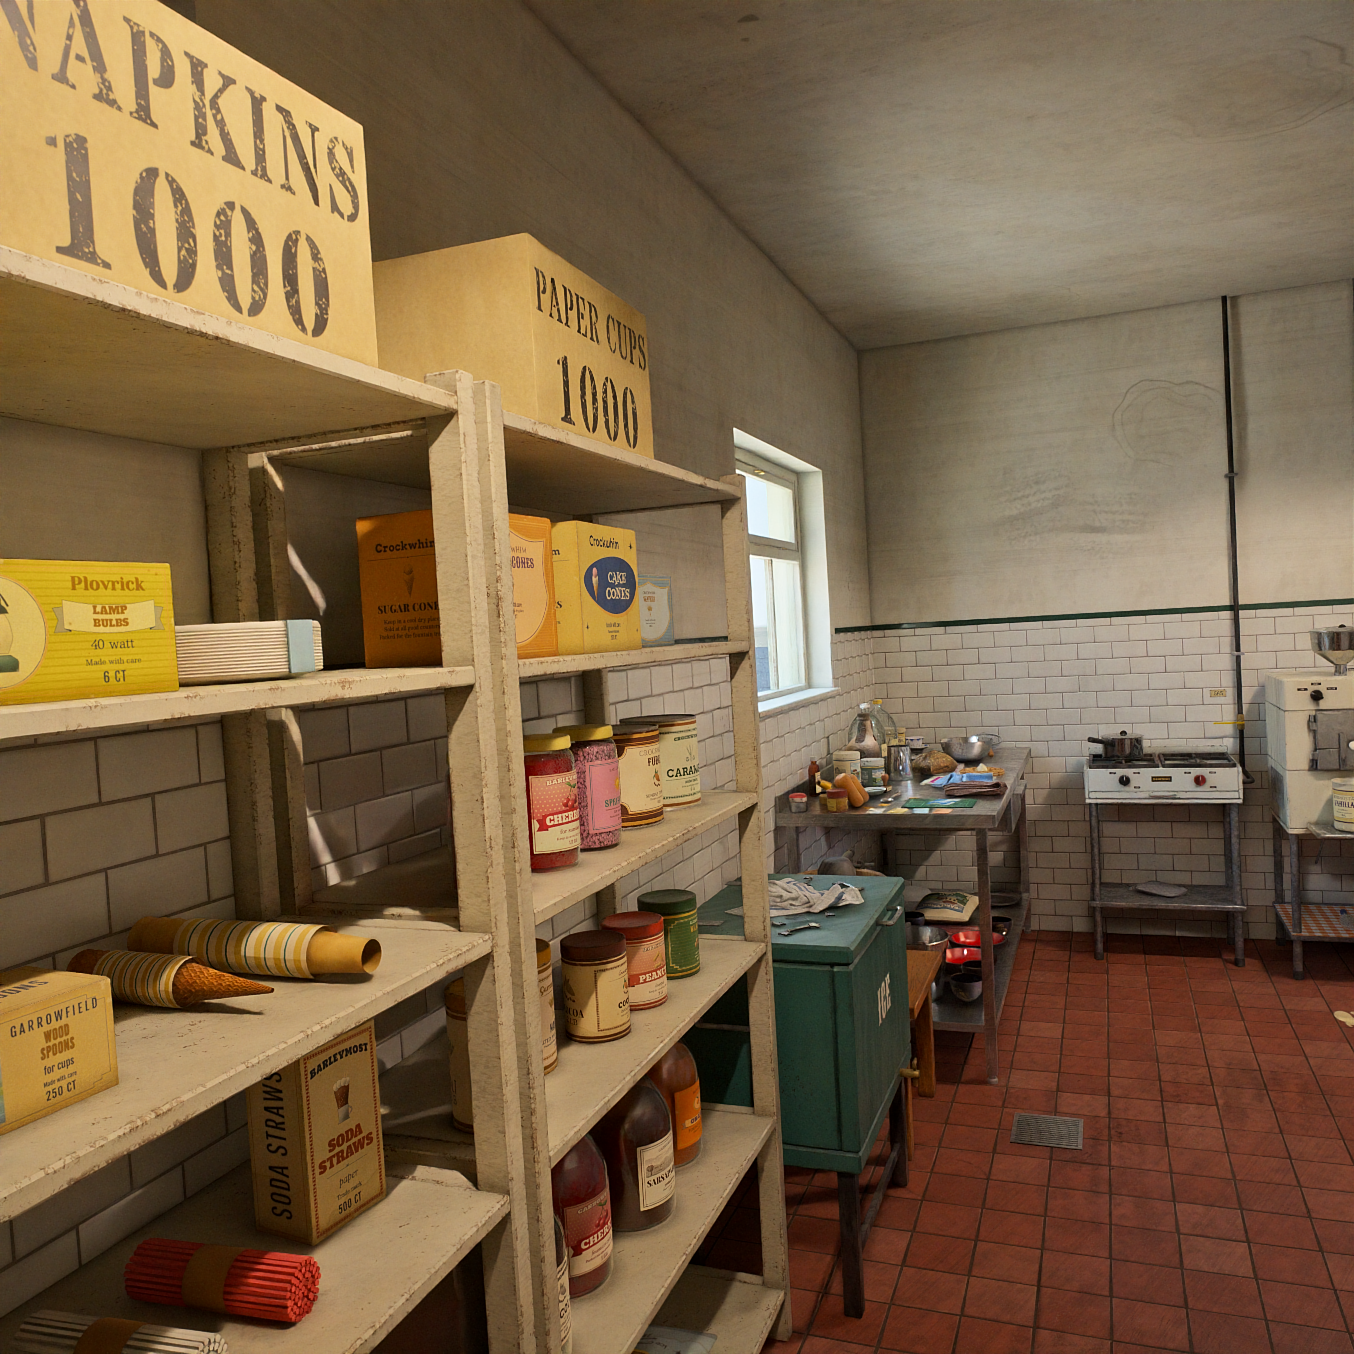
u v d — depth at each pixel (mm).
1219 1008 4166
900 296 4599
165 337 919
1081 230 3918
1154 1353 2259
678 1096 2131
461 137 2069
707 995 2007
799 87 2759
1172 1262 2570
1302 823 4362
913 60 2656
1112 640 5133
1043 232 3917
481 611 1313
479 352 1548
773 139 3046
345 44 1751
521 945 1374
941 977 3854
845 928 2522
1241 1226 2701
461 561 1298
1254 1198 2824
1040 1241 2691
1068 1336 2330
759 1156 2364
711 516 3321
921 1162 3120
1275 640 4889
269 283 1041
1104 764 4753
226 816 1449
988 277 4406
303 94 1093
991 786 3958
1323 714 4288
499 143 2203
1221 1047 3798
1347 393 4735
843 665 4903
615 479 1911
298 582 1601
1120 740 4824
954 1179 3014
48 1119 839
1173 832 5086
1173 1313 2384
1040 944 5105
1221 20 2546
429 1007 1859
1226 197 3672
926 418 5384
